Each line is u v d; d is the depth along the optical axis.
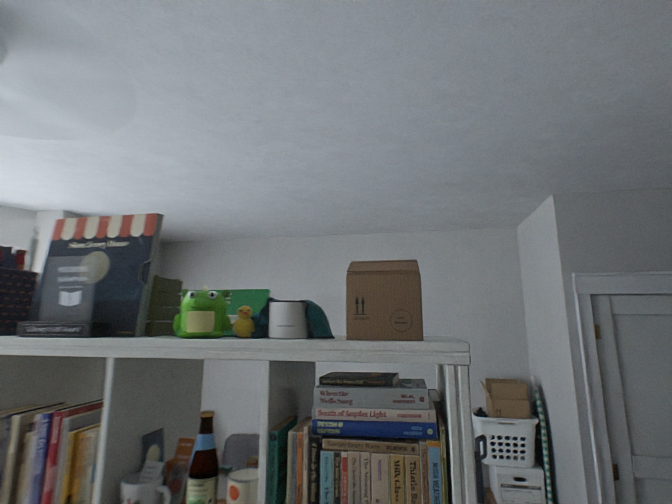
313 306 0.856
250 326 0.863
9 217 2.915
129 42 1.215
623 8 1.081
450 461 0.689
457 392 0.697
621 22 1.131
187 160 2.092
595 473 2.271
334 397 0.748
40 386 1.050
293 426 0.851
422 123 1.702
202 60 1.297
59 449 0.837
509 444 2.900
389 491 0.696
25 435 0.881
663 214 2.461
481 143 1.889
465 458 0.671
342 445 0.731
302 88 1.451
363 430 0.728
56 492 0.819
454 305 3.497
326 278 3.778
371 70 1.347
